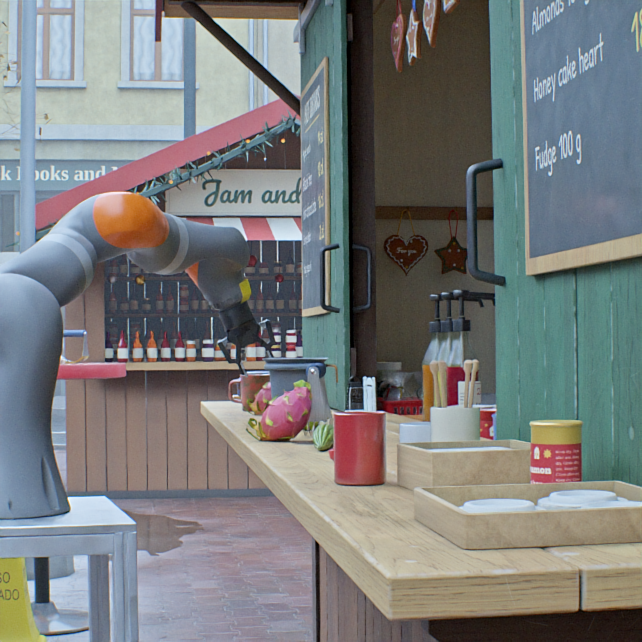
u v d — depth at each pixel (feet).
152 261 9.603
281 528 26.873
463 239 13.678
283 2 13.358
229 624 17.506
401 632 9.088
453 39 13.722
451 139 13.689
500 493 4.243
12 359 7.877
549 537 3.571
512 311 5.790
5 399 7.878
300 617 17.934
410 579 3.187
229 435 8.916
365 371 10.954
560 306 5.103
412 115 13.640
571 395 4.974
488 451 4.816
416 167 13.631
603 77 4.484
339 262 10.845
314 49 12.277
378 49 13.611
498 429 6.025
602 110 4.501
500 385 5.990
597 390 4.701
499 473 4.823
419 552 3.522
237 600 19.203
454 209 13.633
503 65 5.888
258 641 16.474
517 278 5.717
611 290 4.562
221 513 29.319
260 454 6.780
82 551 7.566
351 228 11.018
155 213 9.260
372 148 11.012
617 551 3.465
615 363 4.508
